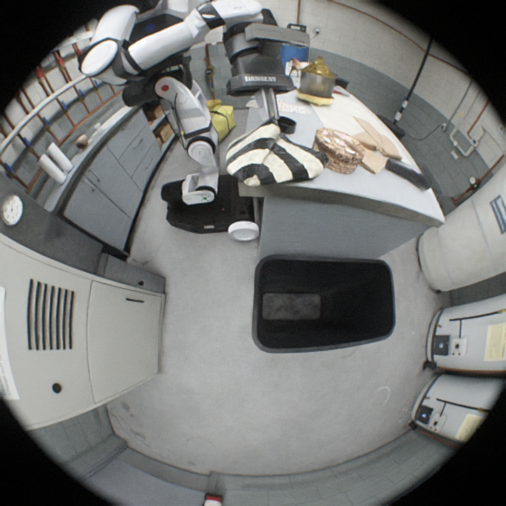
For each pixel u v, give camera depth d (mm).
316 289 924
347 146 215
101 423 489
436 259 831
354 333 492
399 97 950
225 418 750
